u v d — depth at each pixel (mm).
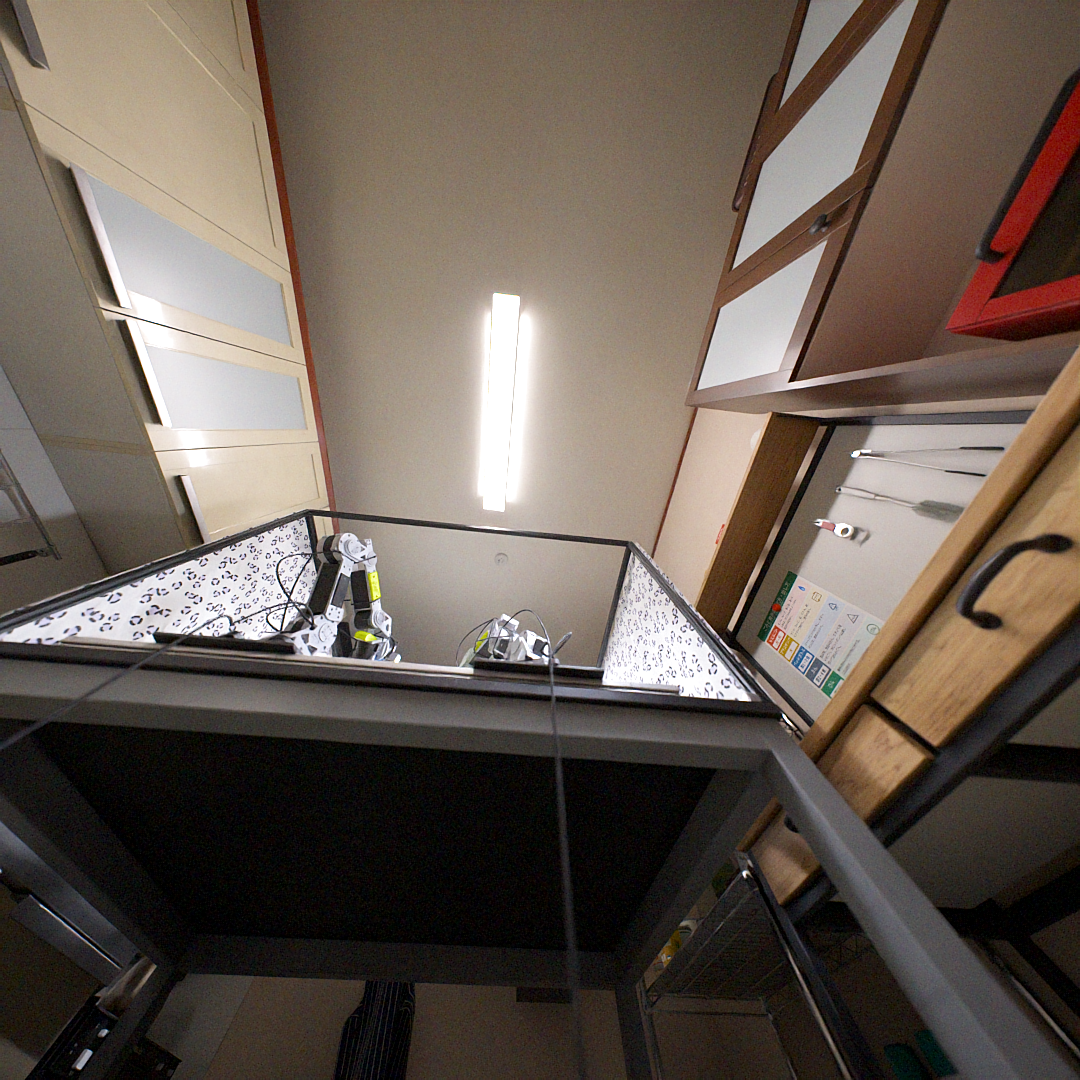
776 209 823
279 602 977
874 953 679
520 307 1490
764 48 1164
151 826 552
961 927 490
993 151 563
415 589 2141
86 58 665
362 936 750
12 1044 544
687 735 391
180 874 625
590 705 418
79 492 899
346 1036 990
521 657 577
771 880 505
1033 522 282
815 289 670
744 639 1125
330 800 517
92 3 666
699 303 1482
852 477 809
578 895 657
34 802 459
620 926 722
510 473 1814
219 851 587
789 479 972
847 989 721
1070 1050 431
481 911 691
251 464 1161
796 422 904
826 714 437
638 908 681
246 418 1122
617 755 388
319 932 741
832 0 712
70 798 497
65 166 648
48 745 461
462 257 1415
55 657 391
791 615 945
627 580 1138
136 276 782
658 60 1177
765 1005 889
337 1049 975
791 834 479
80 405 805
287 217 1188
